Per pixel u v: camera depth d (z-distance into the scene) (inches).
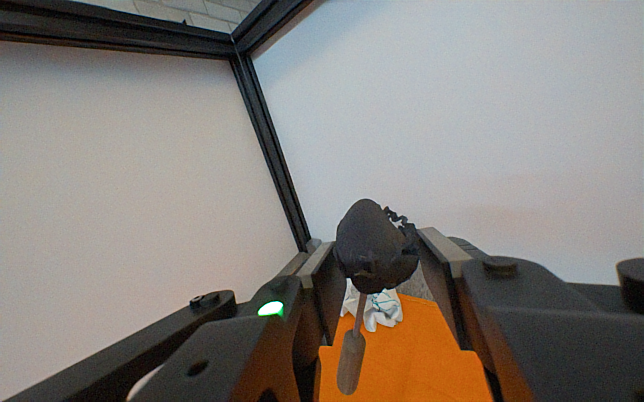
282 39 16.90
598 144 9.98
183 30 14.78
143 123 14.03
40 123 10.64
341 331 14.56
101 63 12.50
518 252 13.81
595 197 10.77
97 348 12.00
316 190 21.97
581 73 9.39
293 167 22.46
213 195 17.71
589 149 10.20
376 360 12.22
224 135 18.68
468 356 11.08
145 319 13.79
